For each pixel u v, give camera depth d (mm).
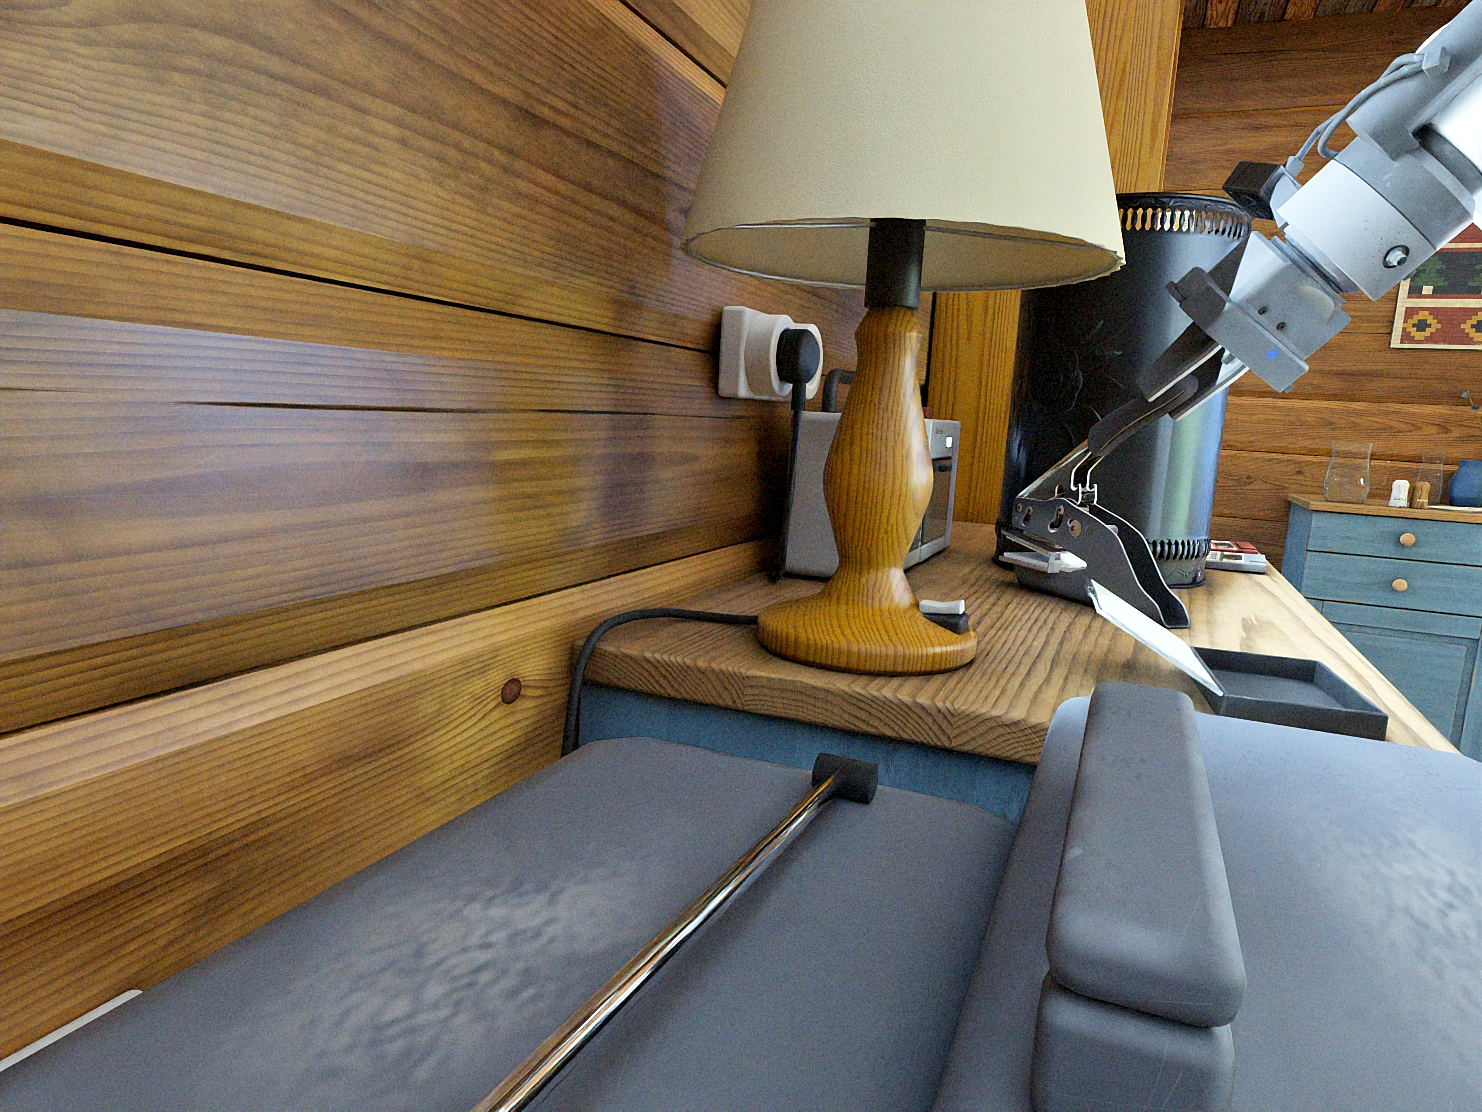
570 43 502
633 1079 182
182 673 340
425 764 457
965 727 469
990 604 742
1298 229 603
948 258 645
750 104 470
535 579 535
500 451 484
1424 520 2572
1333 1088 146
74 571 294
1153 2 1222
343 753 406
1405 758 303
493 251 463
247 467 347
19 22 264
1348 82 2860
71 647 296
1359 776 284
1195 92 3020
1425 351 2868
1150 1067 125
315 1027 192
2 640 277
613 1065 186
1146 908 132
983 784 482
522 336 500
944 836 297
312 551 379
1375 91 561
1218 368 681
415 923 231
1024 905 200
